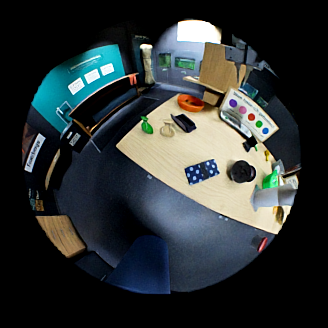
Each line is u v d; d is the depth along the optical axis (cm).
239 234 41.8
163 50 112.8
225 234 50.9
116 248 48.6
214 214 70.8
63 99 50.4
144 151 32.4
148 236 61.3
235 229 49.8
